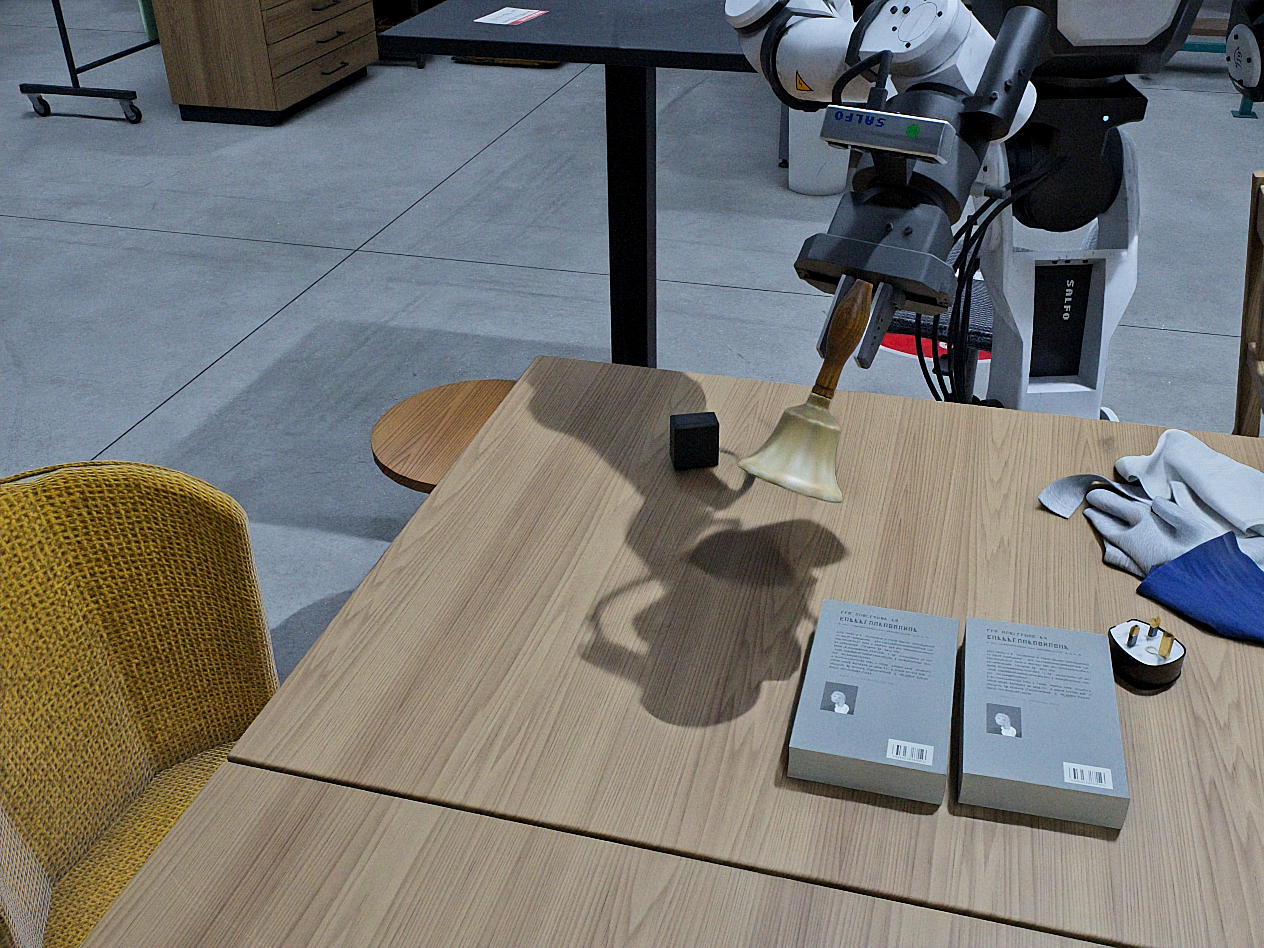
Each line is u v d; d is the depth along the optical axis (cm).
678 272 367.9
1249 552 109.6
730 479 124.1
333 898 80.7
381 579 110.3
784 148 447.8
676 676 98.8
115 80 570.7
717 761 90.7
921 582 109.1
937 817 85.9
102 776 123.0
